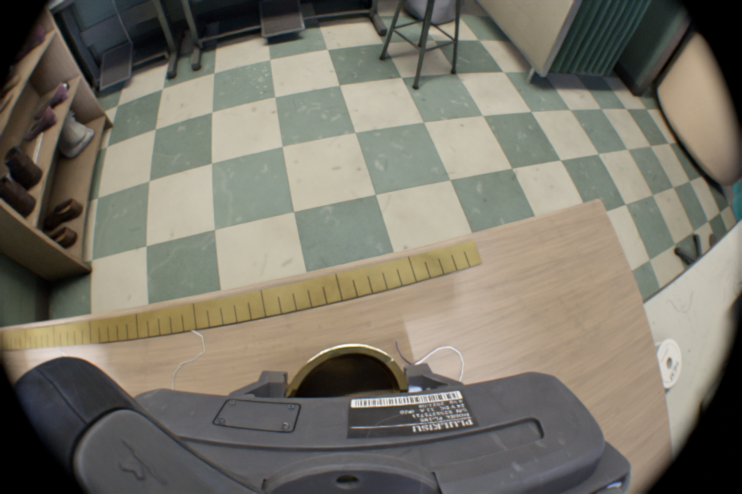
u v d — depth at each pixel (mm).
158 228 1194
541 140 1487
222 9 1750
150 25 1627
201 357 198
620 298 228
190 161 1332
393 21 1427
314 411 127
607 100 1716
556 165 1428
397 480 78
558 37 1294
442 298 225
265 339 207
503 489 74
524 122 1529
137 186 1270
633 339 213
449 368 205
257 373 198
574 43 1372
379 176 1337
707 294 376
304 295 220
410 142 1419
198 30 1581
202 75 1573
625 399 191
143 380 186
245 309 214
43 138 895
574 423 95
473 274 233
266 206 1258
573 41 1369
